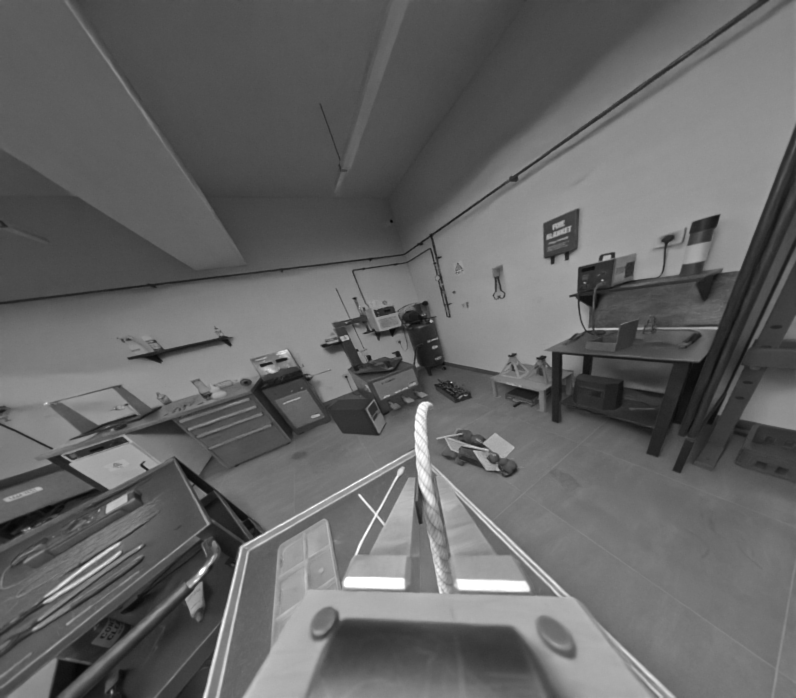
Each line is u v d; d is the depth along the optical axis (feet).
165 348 6.037
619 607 2.024
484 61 3.882
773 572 2.018
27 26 1.361
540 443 4.212
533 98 3.612
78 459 4.315
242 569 1.188
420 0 2.917
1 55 1.451
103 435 4.428
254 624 0.951
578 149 3.484
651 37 2.568
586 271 3.508
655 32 2.535
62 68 1.576
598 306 4.290
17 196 4.383
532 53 3.379
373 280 8.378
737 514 2.487
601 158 3.336
